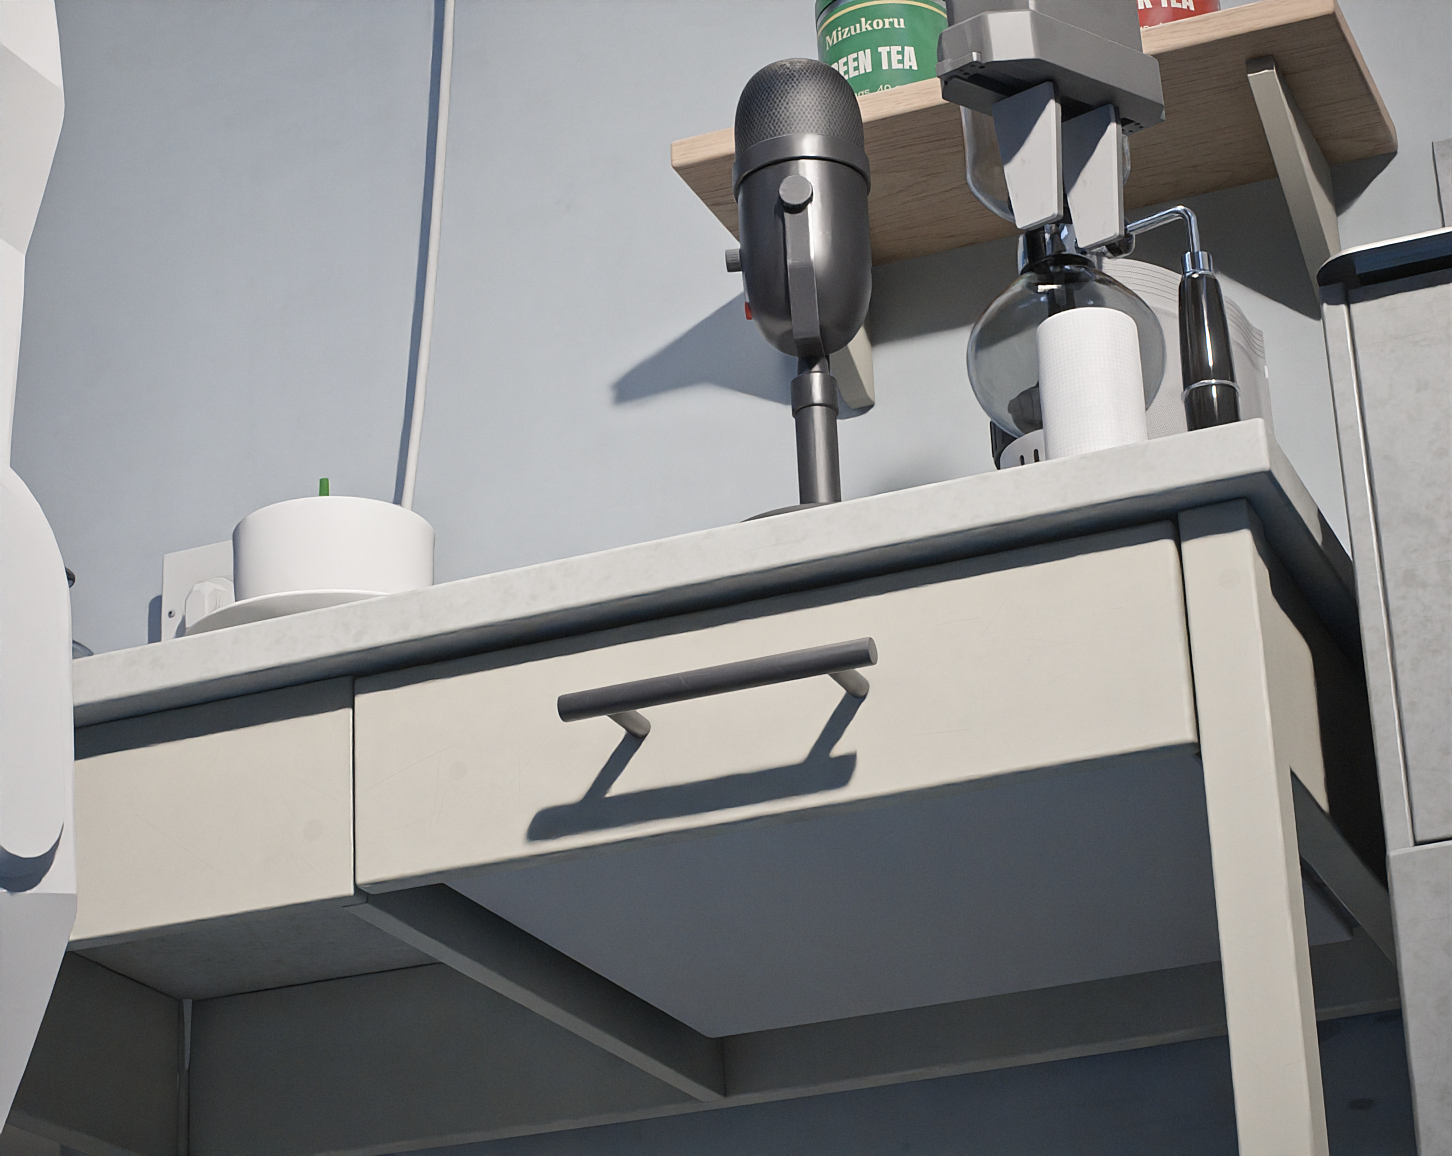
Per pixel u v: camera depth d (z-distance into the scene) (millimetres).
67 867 1151
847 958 1683
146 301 2274
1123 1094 1830
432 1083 1940
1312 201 1888
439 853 1478
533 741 1478
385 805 1496
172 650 1546
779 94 1581
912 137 1915
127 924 1533
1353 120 1915
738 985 1720
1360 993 1750
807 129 1572
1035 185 1455
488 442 2129
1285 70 1861
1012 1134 1847
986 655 1409
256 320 2232
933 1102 1870
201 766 1546
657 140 2157
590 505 2085
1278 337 1945
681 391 2087
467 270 2180
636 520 2069
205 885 1523
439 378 2160
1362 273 1435
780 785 1426
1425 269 1434
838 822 1484
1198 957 1712
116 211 2311
